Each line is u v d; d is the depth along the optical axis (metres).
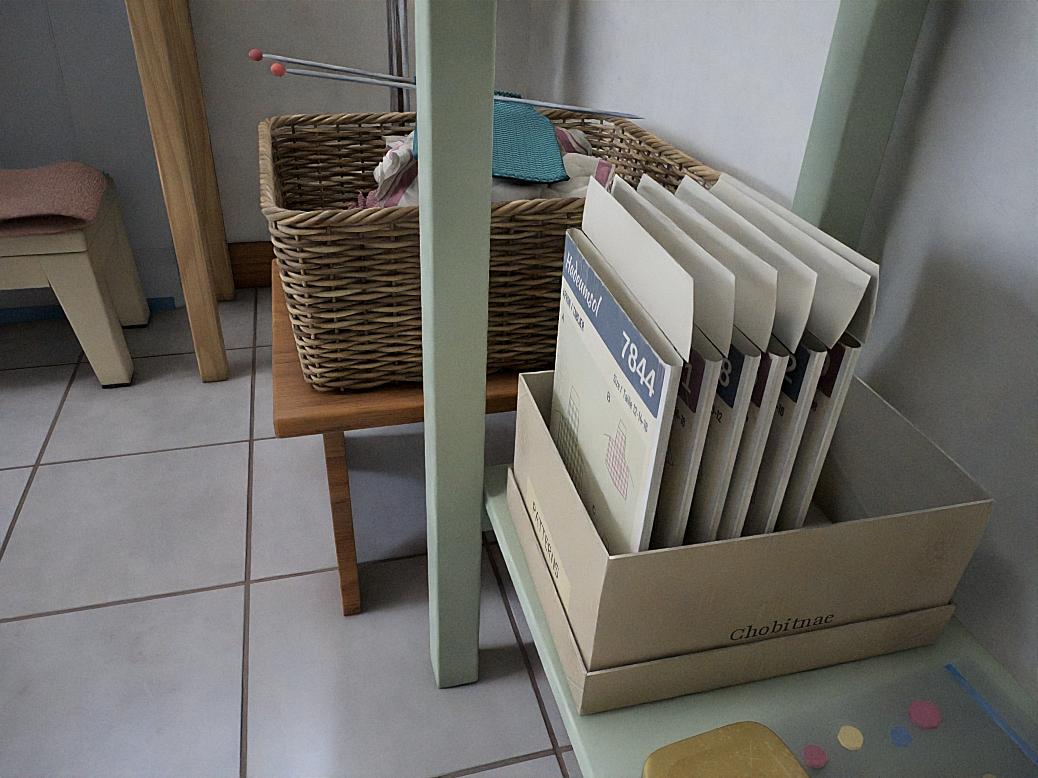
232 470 0.918
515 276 0.595
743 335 0.334
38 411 1.003
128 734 0.621
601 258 0.407
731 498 0.366
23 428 0.970
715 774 0.338
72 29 1.056
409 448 0.972
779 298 0.335
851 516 0.526
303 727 0.634
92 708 0.639
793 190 0.633
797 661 0.432
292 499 0.879
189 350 1.157
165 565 0.782
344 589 0.719
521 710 0.658
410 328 0.598
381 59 1.222
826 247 0.348
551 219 0.576
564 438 0.470
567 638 0.418
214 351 1.059
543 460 0.447
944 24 0.468
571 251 0.427
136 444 0.953
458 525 0.572
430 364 0.495
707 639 0.405
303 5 1.151
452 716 0.650
